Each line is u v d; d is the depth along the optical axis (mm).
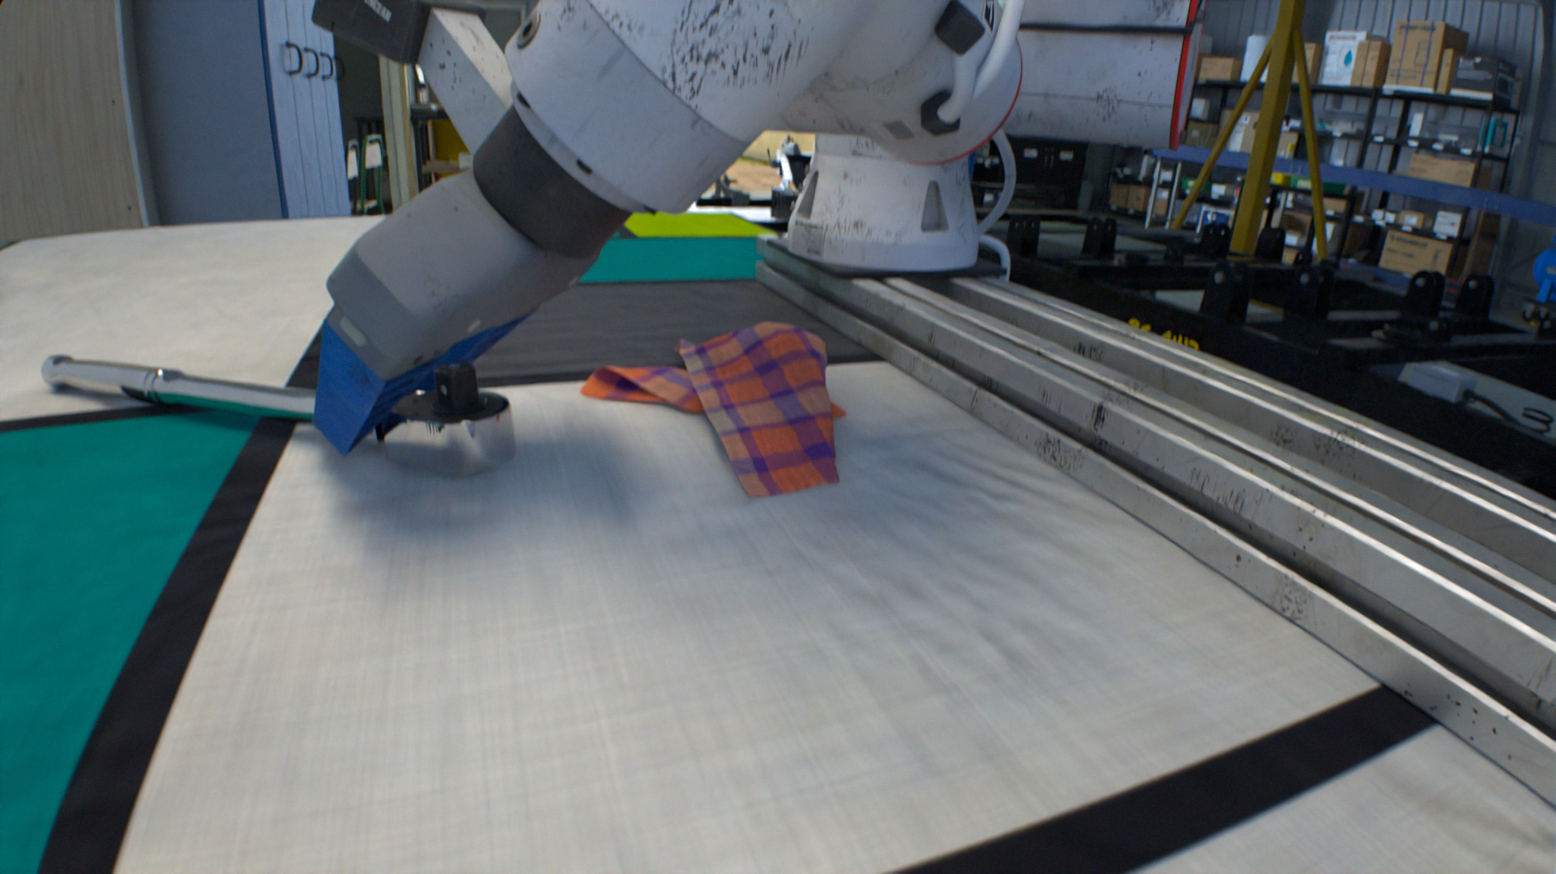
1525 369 2416
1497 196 4988
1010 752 193
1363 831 169
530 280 270
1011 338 413
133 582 232
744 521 294
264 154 2172
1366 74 6959
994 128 337
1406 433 1591
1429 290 2369
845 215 540
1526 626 179
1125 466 321
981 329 437
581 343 497
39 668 190
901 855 163
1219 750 195
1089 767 189
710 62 214
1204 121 9254
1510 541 242
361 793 168
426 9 239
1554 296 5929
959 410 420
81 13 1762
